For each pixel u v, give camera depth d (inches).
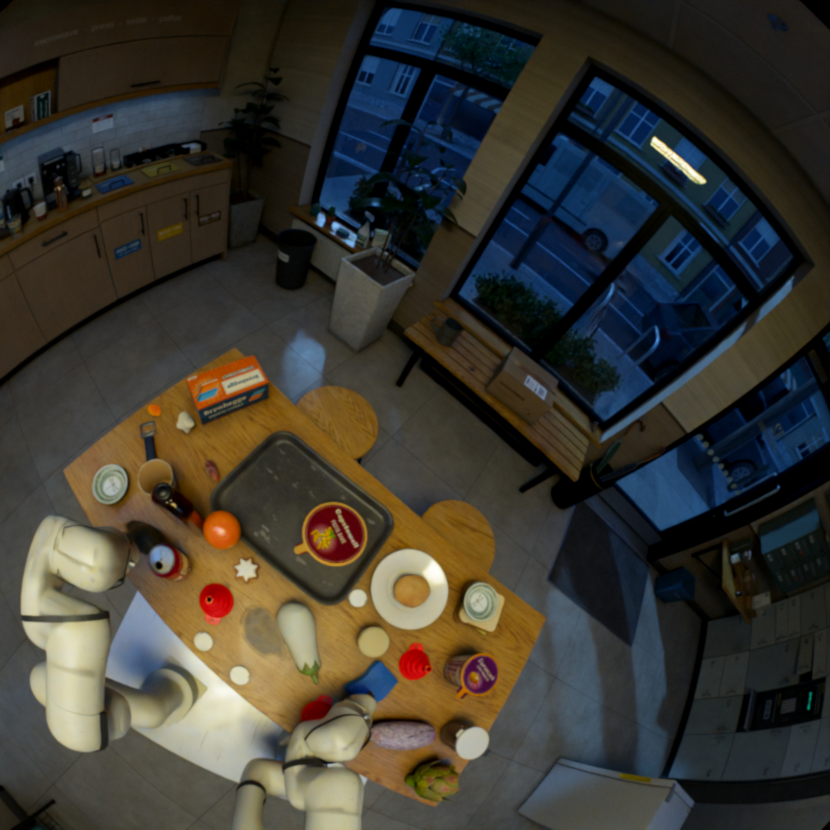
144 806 19.37
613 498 95.39
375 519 30.76
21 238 29.81
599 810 27.75
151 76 32.83
